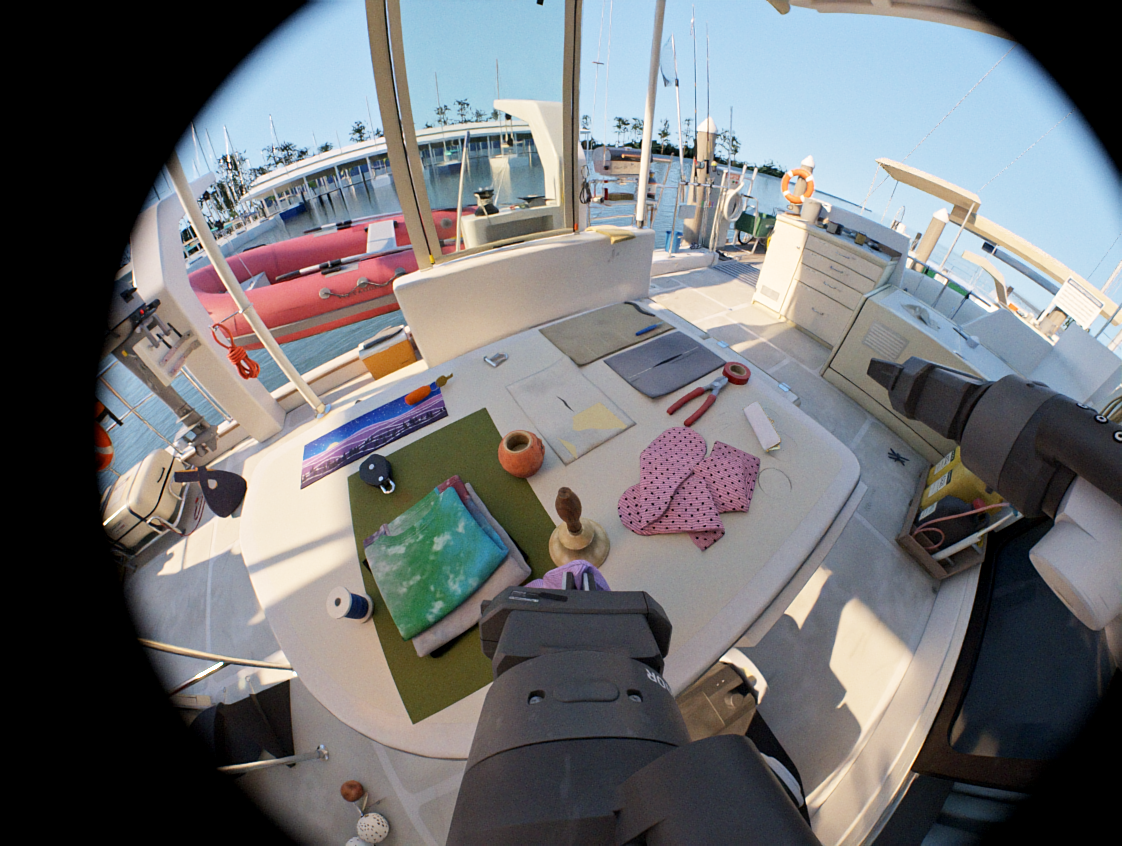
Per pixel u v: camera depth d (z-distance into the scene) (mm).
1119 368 415
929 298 1916
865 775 464
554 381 588
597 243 1085
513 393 557
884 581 1000
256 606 619
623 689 83
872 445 1527
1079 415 66
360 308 1468
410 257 1580
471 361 617
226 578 625
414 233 706
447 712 222
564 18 442
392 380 940
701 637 314
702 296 2564
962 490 939
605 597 172
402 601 275
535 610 149
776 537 407
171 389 505
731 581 363
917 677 662
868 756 526
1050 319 1816
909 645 807
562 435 499
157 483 525
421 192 638
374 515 364
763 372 1122
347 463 411
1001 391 128
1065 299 1533
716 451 498
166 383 448
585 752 55
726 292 2695
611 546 385
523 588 167
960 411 164
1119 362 415
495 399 545
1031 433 101
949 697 485
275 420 1155
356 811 303
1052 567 70
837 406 1726
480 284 906
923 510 1131
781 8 612
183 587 484
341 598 242
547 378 592
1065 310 1578
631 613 160
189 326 549
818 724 659
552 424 513
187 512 708
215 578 598
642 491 430
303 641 221
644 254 1267
